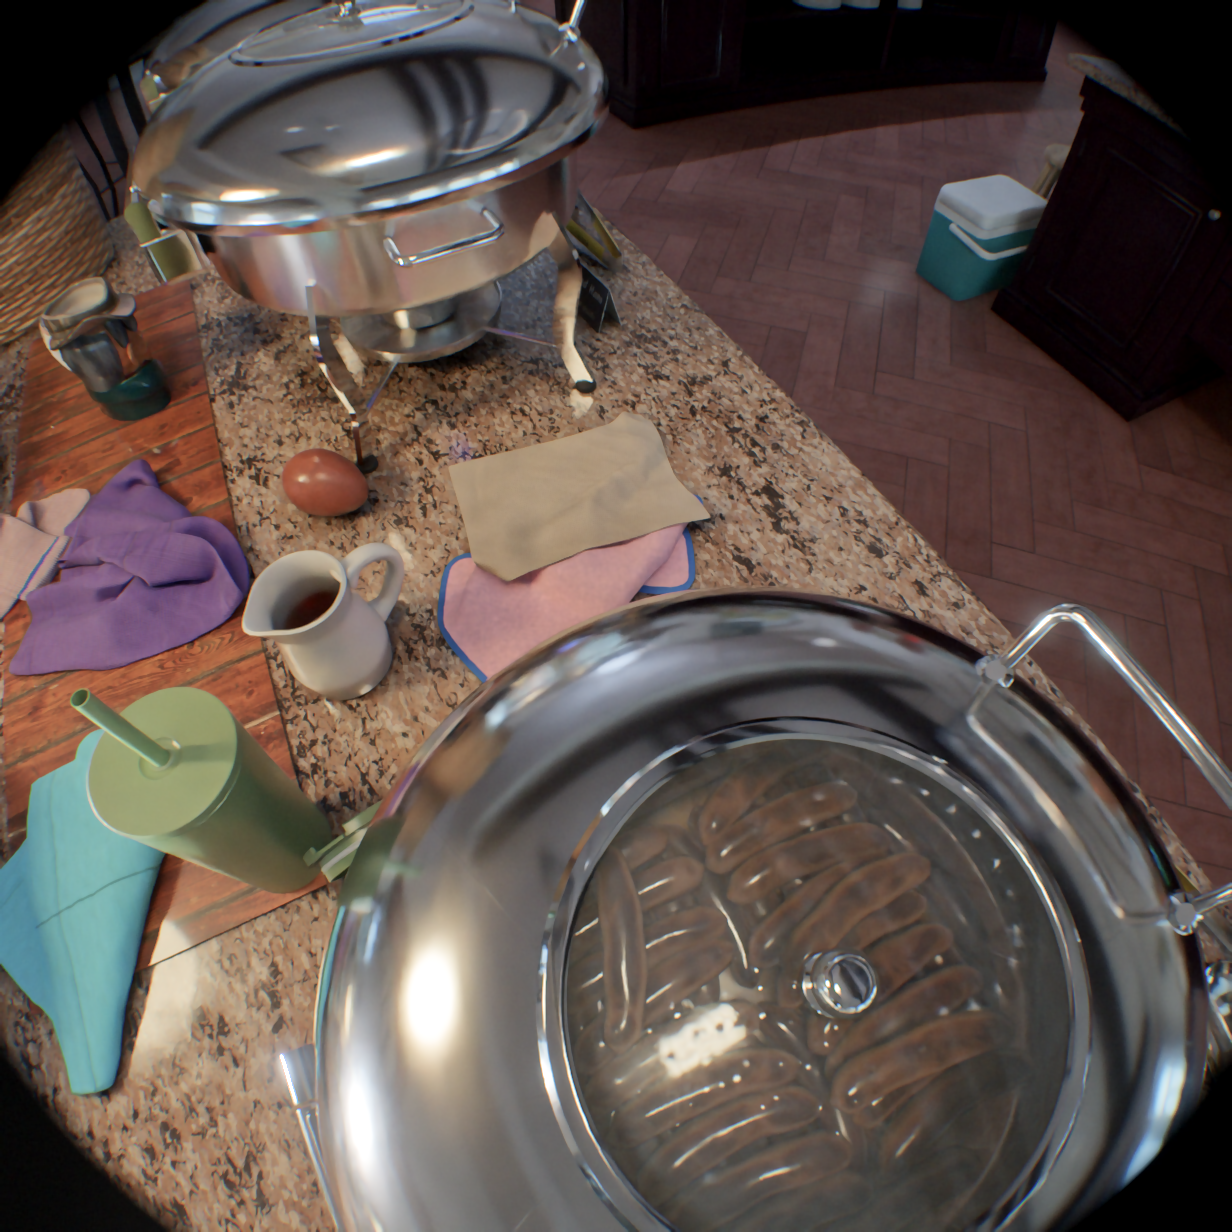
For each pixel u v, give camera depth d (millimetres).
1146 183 1575
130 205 424
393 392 672
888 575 547
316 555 438
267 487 606
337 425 648
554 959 226
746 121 3148
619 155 2919
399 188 404
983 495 1806
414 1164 208
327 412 658
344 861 368
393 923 254
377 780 460
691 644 310
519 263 533
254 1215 320
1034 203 2076
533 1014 220
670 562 553
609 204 2660
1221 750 1400
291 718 484
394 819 289
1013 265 2270
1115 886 243
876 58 3350
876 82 3415
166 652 511
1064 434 1941
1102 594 1632
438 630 523
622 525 556
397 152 395
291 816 363
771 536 569
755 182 2771
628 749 271
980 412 1985
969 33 3618
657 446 615
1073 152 1741
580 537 541
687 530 571
